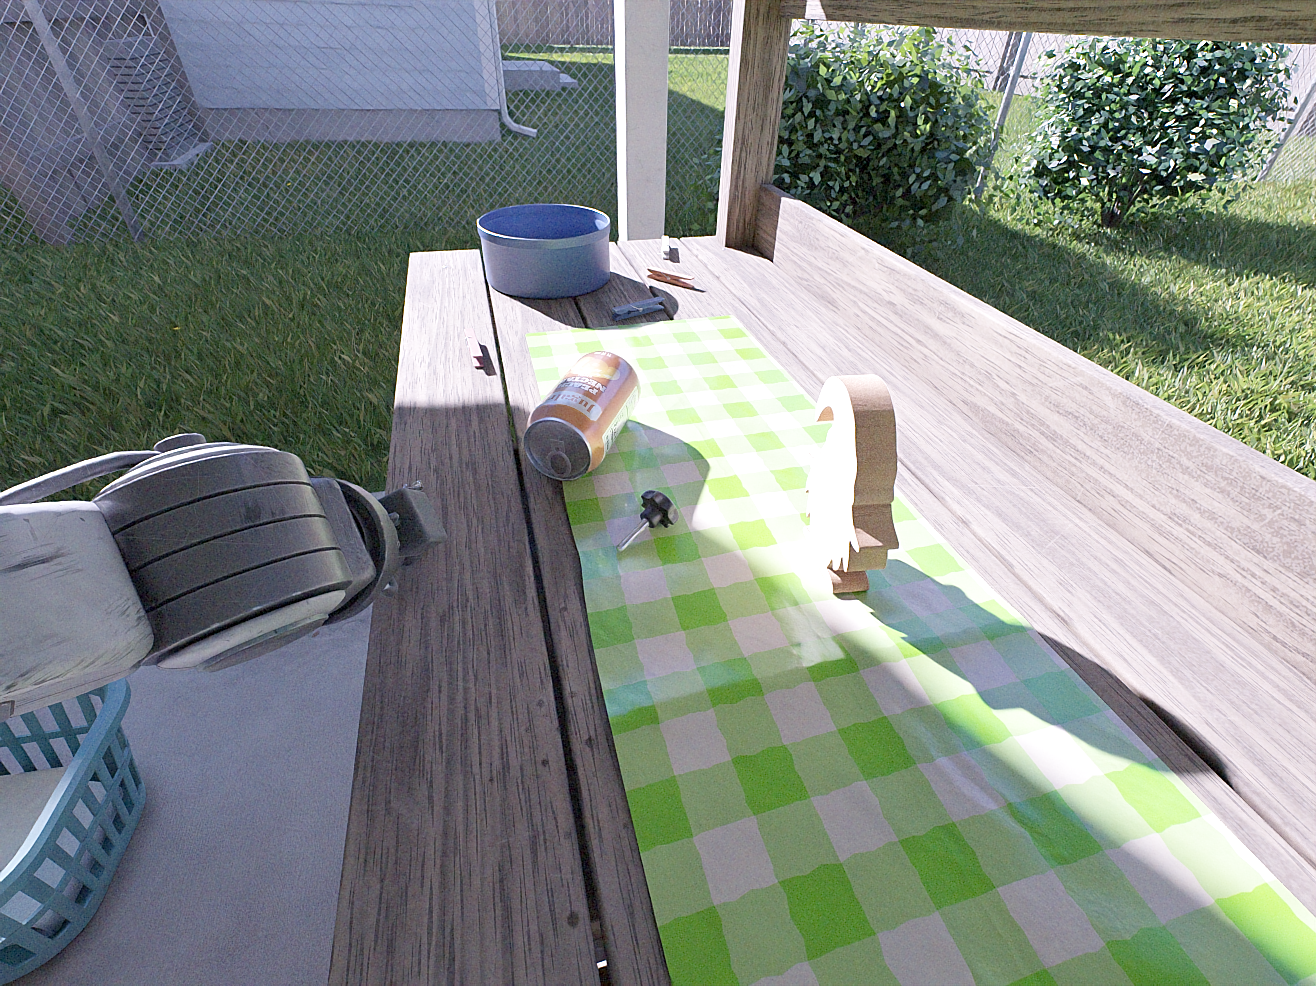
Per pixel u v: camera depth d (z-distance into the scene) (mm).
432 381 636
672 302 820
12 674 168
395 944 259
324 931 991
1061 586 428
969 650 378
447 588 413
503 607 401
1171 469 433
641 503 485
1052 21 472
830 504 406
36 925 954
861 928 265
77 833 950
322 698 1311
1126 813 307
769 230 959
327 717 1277
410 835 292
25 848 838
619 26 1261
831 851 288
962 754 327
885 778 316
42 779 1079
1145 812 307
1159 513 445
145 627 196
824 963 255
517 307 794
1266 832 304
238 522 211
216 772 1186
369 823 296
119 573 196
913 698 352
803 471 524
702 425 577
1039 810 306
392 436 555
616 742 326
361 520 292
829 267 811
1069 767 324
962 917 269
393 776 313
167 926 995
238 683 1336
